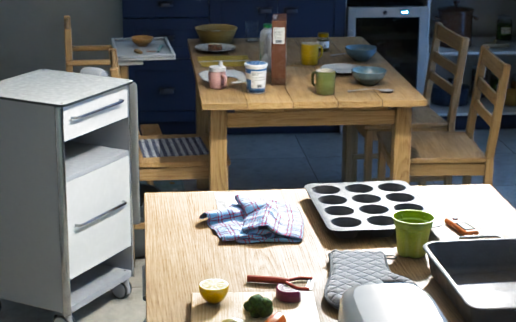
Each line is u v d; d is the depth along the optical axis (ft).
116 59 16.500
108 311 14.583
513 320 6.901
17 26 23.457
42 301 13.904
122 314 14.497
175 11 21.820
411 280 7.585
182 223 8.868
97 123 13.764
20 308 14.656
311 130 22.951
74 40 23.651
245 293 7.414
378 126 17.648
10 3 23.318
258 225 8.472
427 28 22.467
